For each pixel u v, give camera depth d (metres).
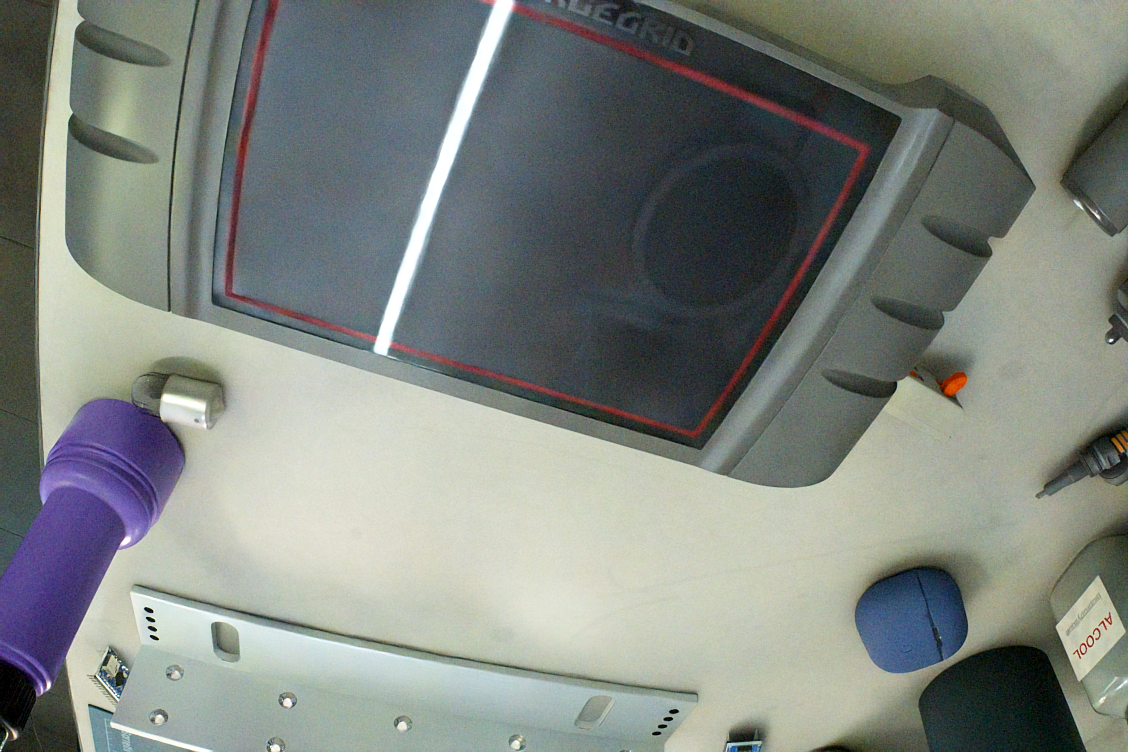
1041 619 0.333
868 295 0.185
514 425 0.262
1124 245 0.215
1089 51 0.180
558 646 0.339
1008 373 0.246
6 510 1.664
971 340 0.238
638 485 0.278
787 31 0.184
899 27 0.181
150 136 0.163
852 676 0.356
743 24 0.158
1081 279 0.223
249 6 0.148
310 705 0.351
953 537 0.295
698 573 0.307
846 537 0.294
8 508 1.658
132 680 0.331
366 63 0.156
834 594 0.316
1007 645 0.345
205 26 0.148
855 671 0.354
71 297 0.234
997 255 0.219
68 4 0.178
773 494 0.280
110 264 0.183
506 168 0.170
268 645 0.339
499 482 0.278
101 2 0.145
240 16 0.149
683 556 0.301
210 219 0.177
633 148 0.166
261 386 0.254
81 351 0.247
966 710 0.331
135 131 0.162
